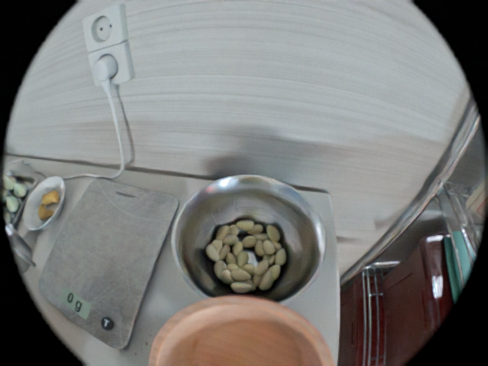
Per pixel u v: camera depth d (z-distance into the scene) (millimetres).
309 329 59
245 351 80
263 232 290
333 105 250
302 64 219
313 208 236
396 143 268
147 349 174
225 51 220
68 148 372
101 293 197
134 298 201
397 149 275
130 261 233
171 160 359
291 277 229
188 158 351
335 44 193
